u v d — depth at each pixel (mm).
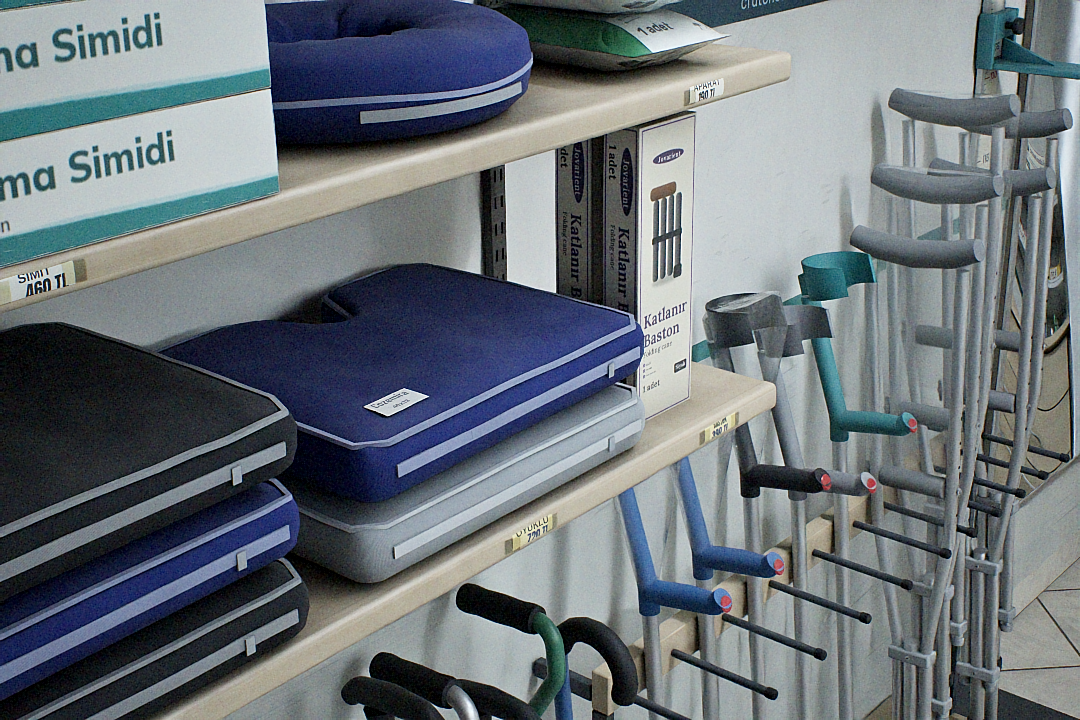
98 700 1064
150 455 1073
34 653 1008
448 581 1332
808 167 2360
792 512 2288
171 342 1506
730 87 1491
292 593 1190
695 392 1673
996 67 2688
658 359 1594
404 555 1288
